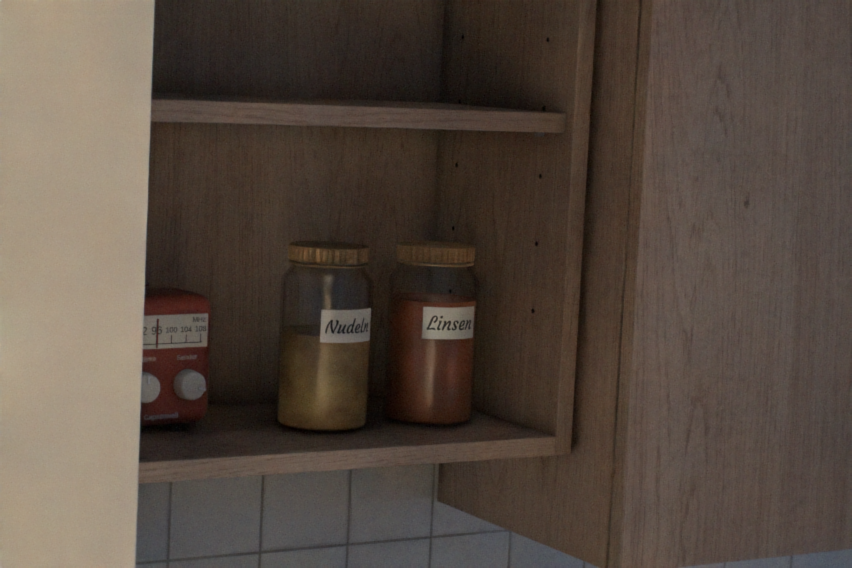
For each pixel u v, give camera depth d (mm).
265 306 2017
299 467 1781
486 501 2076
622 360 1875
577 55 1879
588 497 1922
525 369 1960
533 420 1949
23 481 1219
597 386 1907
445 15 2078
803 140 1936
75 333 1224
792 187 1936
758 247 1923
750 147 1904
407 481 2138
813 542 2002
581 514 1932
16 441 1213
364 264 1884
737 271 1914
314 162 2026
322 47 2015
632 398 1869
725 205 1897
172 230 1956
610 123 1884
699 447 1915
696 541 1927
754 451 1950
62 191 1210
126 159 1228
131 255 1237
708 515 1930
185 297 1834
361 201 2058
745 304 1923
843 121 1958
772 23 1900
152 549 1998
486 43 2012
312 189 2028
